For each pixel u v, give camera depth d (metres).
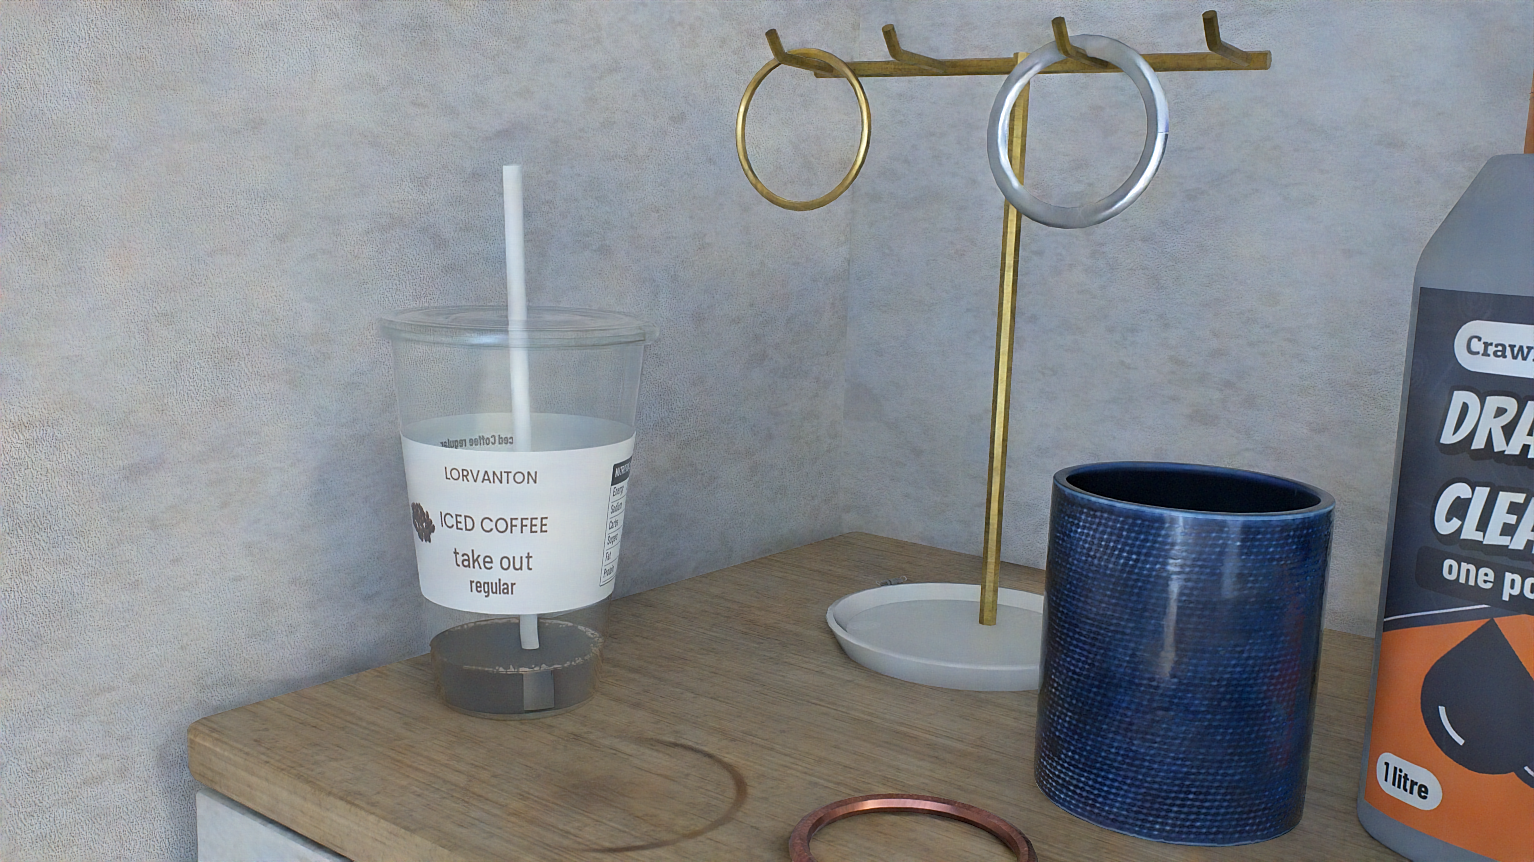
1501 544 0.389
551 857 0.406
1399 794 0.420
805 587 0.695
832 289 0.813
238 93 0.510
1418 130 0.628
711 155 0.716
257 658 0.546
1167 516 0.413
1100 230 0.725
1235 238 0.683
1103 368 0.732
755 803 0.447
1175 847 0.426
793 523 0.812
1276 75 0.663
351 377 0.563
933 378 0.797
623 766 0.472
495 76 0.601
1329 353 0.662
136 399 0.494
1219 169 0.684
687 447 0.730
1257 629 0.416
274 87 0.521
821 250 0.800
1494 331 0.387
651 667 0.571
